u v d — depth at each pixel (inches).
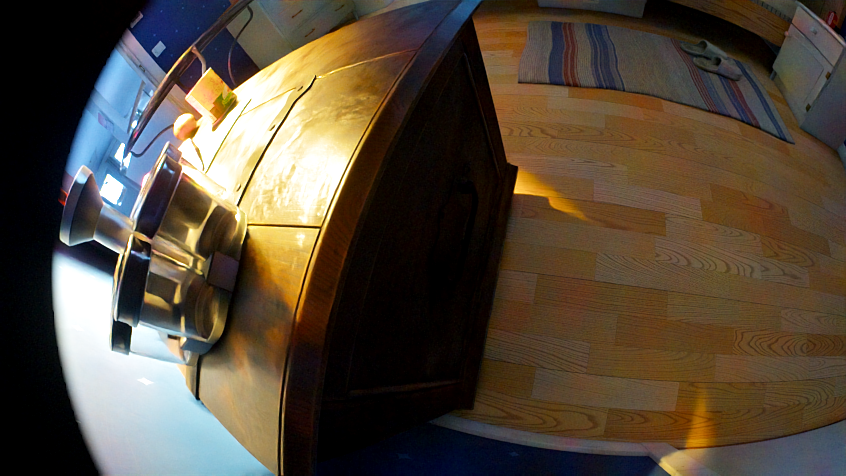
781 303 20.00
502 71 34.59
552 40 35.82
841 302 17.44
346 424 6.89
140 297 2.34
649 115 28.78
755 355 19.35
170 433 3.74
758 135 25.93
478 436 19.24
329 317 5.44
